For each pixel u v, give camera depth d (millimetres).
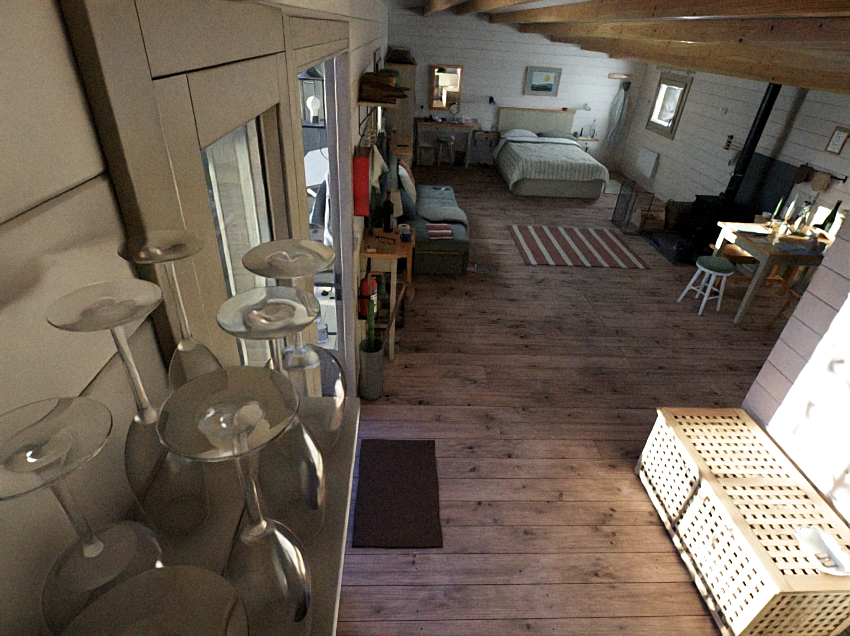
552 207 6959
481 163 8974
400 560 2226
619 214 6547
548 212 6750
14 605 296
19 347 295
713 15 2140
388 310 3360
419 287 4572
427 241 4522
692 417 2488
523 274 4959
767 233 4292
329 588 385
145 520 427
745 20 2672
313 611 370
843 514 2011
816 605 1813
